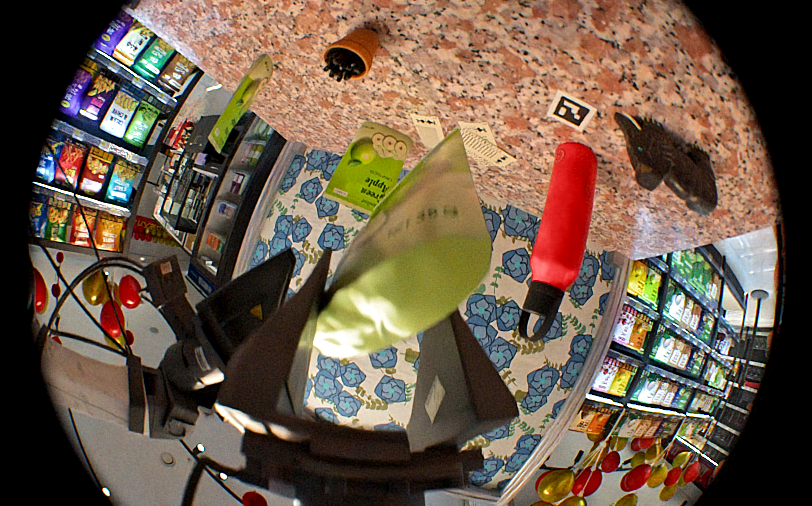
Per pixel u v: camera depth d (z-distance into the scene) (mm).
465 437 87
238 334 167
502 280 591
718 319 590
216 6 121
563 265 252
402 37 210
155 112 565
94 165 275
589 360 501
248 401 52
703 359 663
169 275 156
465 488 519
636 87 115
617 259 491
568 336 537
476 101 292
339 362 652
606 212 377
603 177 293
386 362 627
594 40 102
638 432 743
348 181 475
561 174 274
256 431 51
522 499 1371
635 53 80
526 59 177
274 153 1816
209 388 193
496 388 83
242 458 1714
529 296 284
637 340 841
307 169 739
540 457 476
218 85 1548
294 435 66
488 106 291
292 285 705
